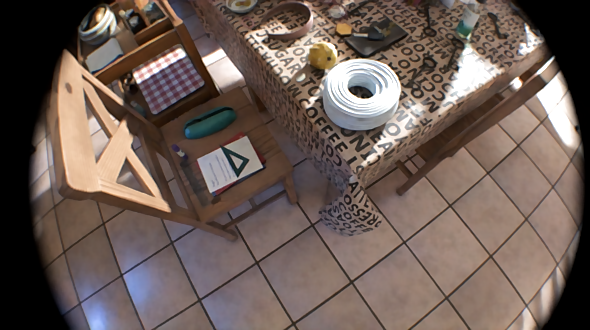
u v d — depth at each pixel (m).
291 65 0.615
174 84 1.032
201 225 0.855
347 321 1.093
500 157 1.349
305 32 0.649
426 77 0.593
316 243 1.219
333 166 0.589
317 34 0.654
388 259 1.182
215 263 1.199
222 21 0.752
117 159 0.561
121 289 1.159
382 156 0.526
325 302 1.127
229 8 0.681
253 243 1.228
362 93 0.580
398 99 0.519
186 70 1.058
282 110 0.718
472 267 1.150
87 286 1.162
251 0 0.710
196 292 1.155
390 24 0.637
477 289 1.113
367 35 0.617
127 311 1.121
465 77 0.591
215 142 0.919
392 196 1.290
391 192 1.298
